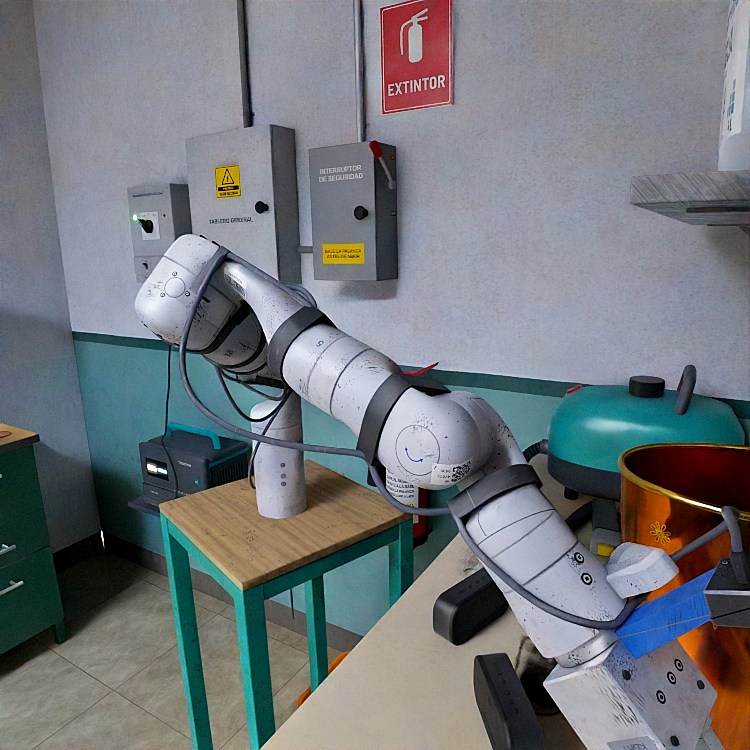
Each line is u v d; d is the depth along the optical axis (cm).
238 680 182.3
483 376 146.6
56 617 195.2
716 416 100.6
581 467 109.6
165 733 161.7
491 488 41.9
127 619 213.4
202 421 207.6
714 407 103.5
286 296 53.1
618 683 35.5
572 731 60.2
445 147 139.3
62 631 199.5
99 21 193.7
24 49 210.7
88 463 252.9
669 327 121.7
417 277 150.6
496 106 130.9
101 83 199.4
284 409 98.4
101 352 231.9
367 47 144.3
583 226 126.6
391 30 139.7
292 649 196.5
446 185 141.3
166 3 176.1
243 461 191.9
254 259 164.4
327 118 154.7
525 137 129.1
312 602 134.8
